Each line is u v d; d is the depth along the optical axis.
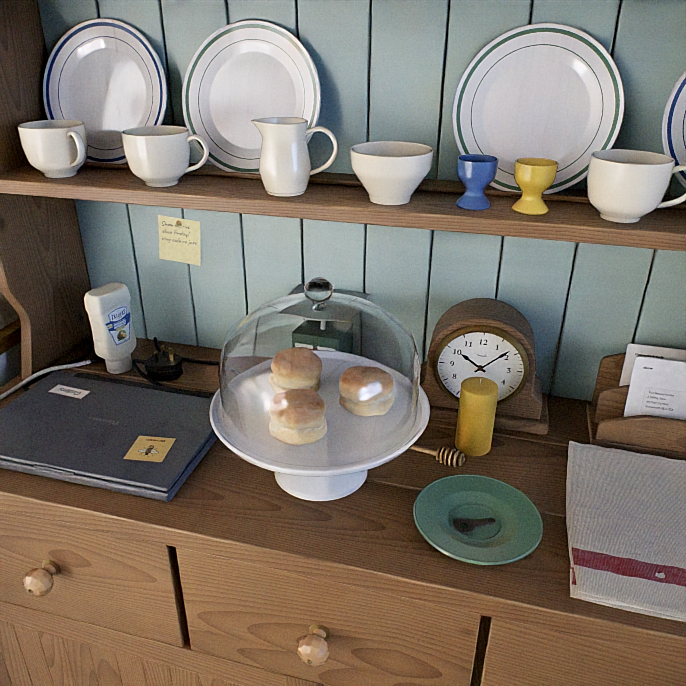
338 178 0.921
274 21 0.885
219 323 1.132
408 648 0.760
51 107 0.987
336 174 0.943
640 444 0.885
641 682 0.687
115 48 0.953
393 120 0.901
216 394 0.822
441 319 0.946
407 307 1.022
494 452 0.892
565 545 0.737
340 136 0.931
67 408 0.939
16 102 0.950
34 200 1.011
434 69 0.858
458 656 0.744
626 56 0.794
